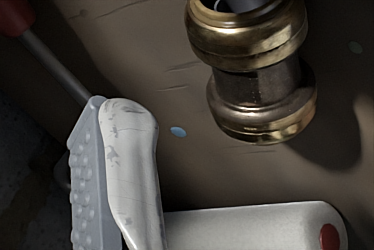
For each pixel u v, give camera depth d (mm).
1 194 338
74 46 291
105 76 299
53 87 319
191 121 303
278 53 211
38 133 359
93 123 132
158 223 124
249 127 233
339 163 290
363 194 301
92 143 131
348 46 240
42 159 358
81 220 126
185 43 266
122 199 123
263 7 204
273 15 205
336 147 283
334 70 251
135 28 270
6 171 342
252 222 312
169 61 278
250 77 221
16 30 262
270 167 309
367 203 305
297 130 238
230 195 338
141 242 119
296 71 230
